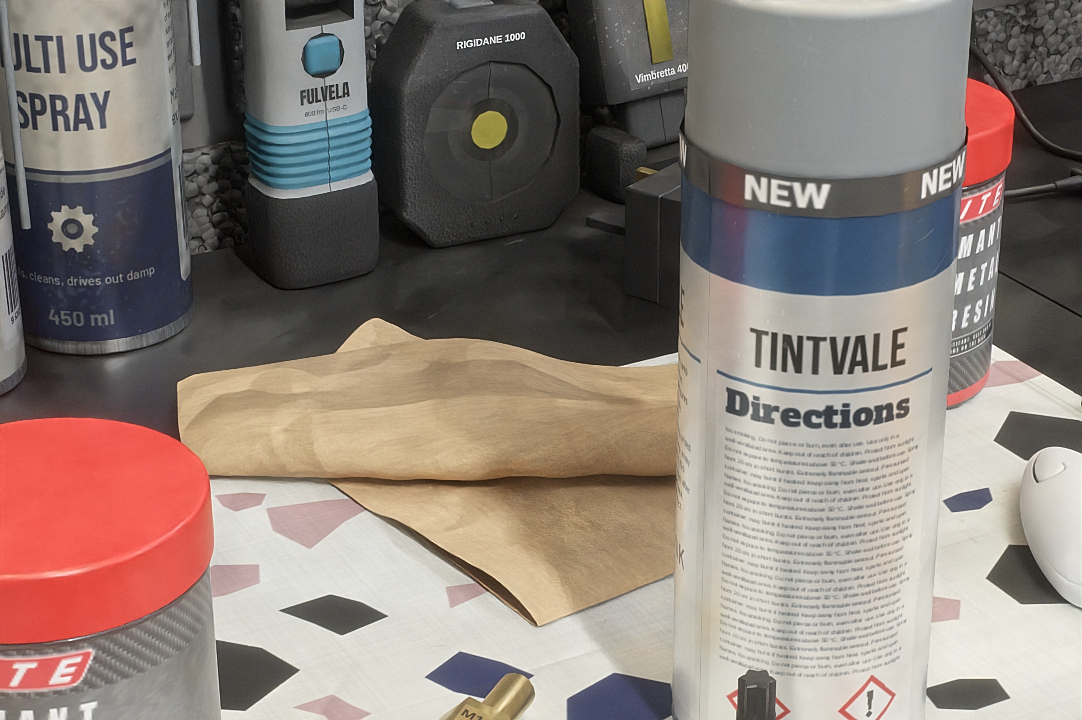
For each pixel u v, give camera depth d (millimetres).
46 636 505
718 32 520
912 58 513
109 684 517
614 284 878
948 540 703
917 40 512
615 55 929
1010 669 640
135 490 532
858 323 535
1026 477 705
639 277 862
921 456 560
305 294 872
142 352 828
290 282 872
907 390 548
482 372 771
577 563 682
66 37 776
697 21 528
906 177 523
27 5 772
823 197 521
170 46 807
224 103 922
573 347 829
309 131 851
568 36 980
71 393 799
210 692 547
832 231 525
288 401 751
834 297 532
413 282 881
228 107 924
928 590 585
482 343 794
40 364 819
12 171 803
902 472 557
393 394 758
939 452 570
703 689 591
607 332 840
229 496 731
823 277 530
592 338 835
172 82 812
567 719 620
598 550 689
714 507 567
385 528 712
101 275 812
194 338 838
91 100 786
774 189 523
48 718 515
